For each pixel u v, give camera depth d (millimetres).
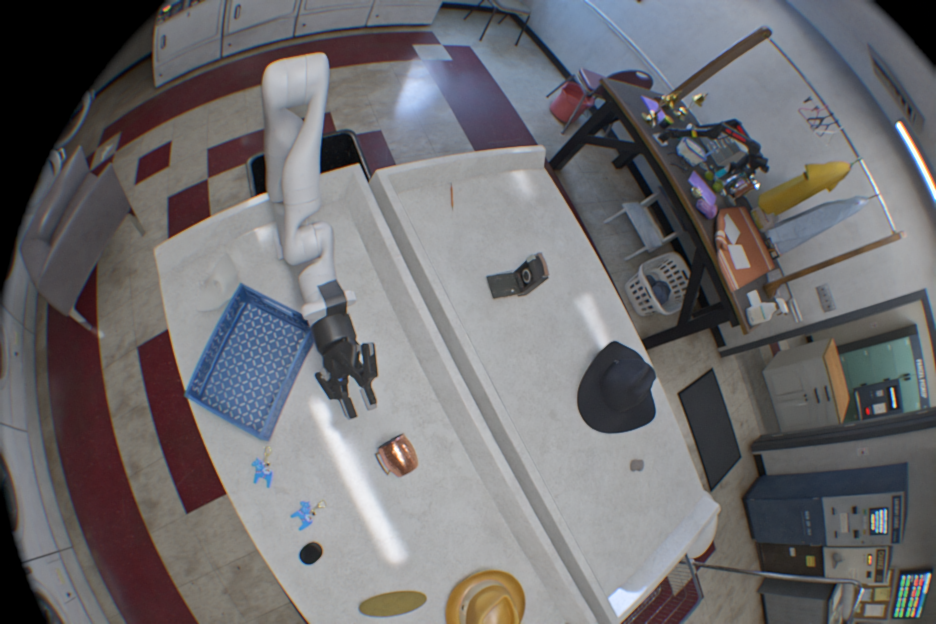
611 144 2145
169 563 1156
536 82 2849
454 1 2507
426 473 1077
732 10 1406
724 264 1895
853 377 3660
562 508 1258
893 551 1995
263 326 911
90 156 815
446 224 1235
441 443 1112
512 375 1255
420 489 1060
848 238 1809
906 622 1731
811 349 3277
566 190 2683
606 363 1387
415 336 1095
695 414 2892
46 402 767
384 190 1070
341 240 1059
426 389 1118
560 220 1472
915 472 1762
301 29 1695
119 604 872
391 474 1030
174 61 991
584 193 2768
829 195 1785
